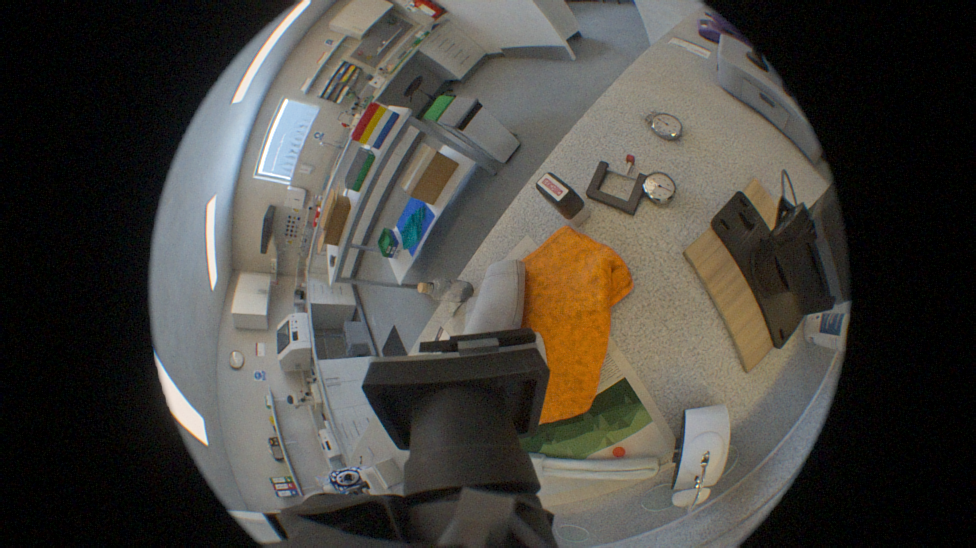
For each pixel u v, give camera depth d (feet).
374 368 0.330
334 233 3.763
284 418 4.382
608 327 0.793
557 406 0.793
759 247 0.363
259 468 1.955
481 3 2.224
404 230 5.573
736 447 0.348
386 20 2.934
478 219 5.317
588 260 0.864
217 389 2.226
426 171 4.380
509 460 0.216
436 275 6.109
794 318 0.243
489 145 4.236
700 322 0.601
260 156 4.133
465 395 0.312
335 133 6.195
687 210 0.641
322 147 6.228
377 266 8.721
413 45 4.157
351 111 5.873
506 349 0.404
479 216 5.306
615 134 0.816
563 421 0.896
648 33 1.303
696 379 0.578
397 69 4.532
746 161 0.402
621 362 0.783
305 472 3.463
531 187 1.090
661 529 0.394
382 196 8.660
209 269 2.647
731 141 0.433
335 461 4.711
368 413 5.911
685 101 0.545
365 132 2.727
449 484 0.170
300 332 6.019
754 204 0.395
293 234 7.840
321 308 7.882
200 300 2.003
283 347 5.344
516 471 0.203
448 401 0.297
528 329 0.439
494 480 0.181
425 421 0.272
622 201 0.781
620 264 0.756
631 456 0.673
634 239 0.786
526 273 1.035
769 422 0.251
